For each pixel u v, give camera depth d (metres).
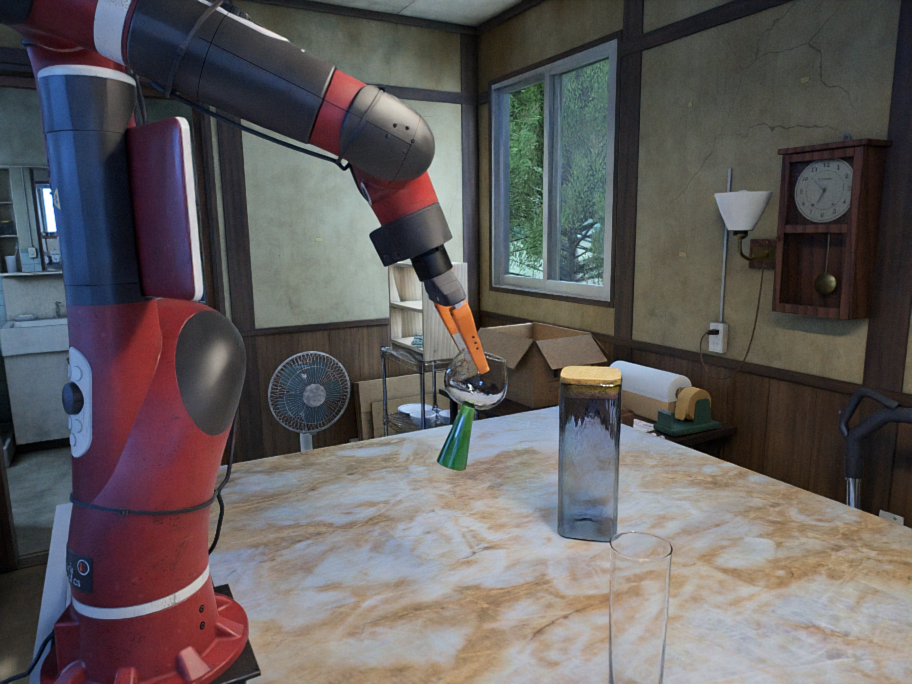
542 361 2.460
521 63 3.135
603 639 0.802
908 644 0.783
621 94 2.571
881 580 0.924
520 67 3.145
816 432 2.001
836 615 0.844
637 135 2.518
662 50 2.377
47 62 0.750
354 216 3.273
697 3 2.224
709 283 2.296
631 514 1.148
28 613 2.463
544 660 0.764
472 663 0.761
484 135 3.488
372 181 0.771
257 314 3.113
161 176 0.581
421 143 0.693
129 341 0.630
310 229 3.175
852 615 0.843
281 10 2.960
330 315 3.290
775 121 2.017
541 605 0.876
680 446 1.498
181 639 0.673
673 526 1.100
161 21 0.599
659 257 2.488
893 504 1.821
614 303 2.732
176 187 0.571
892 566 0.962
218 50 0.614
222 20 0.619
